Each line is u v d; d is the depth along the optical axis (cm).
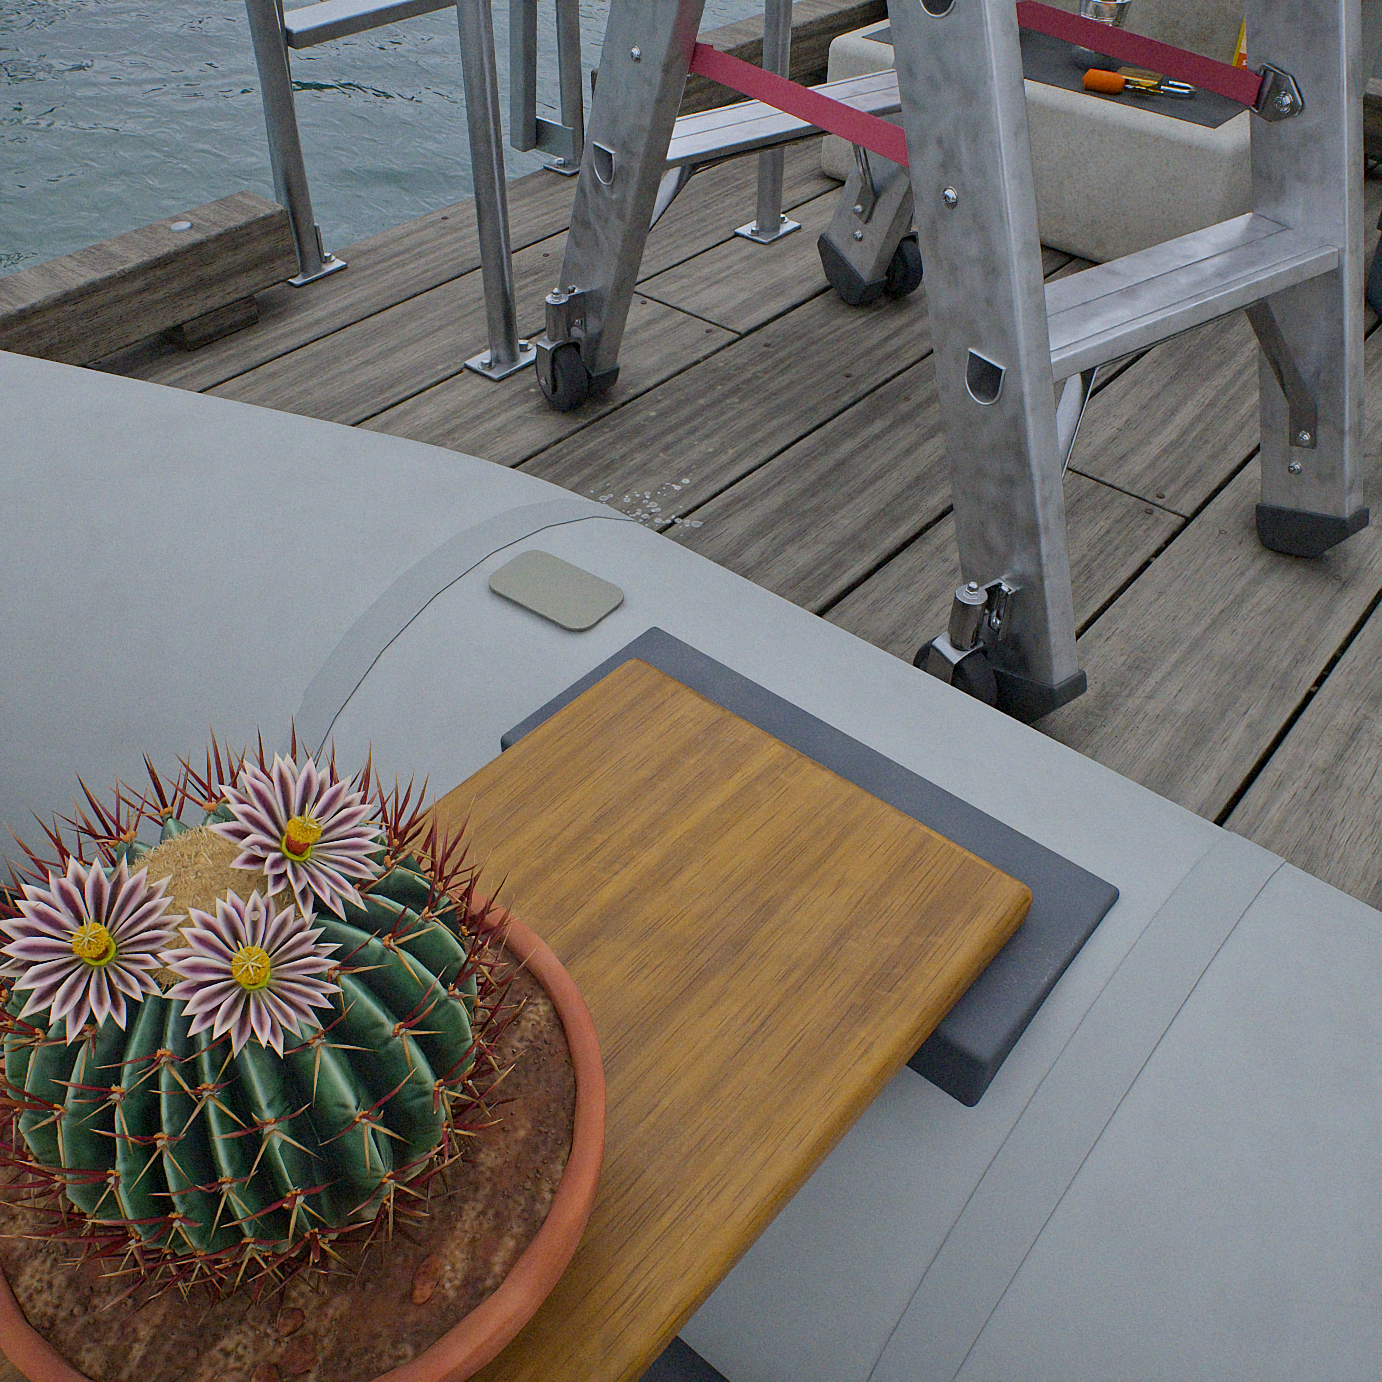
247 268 150.5
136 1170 26.4
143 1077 25.6
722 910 45.8
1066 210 167.5
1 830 69.5
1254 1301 40.4
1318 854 94.9
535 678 59.0
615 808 49.3
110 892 26.9
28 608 65.8
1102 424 139.7
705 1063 41.3
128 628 64.9
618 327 134.5
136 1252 27.2
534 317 156.7
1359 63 100.1
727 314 157.5
